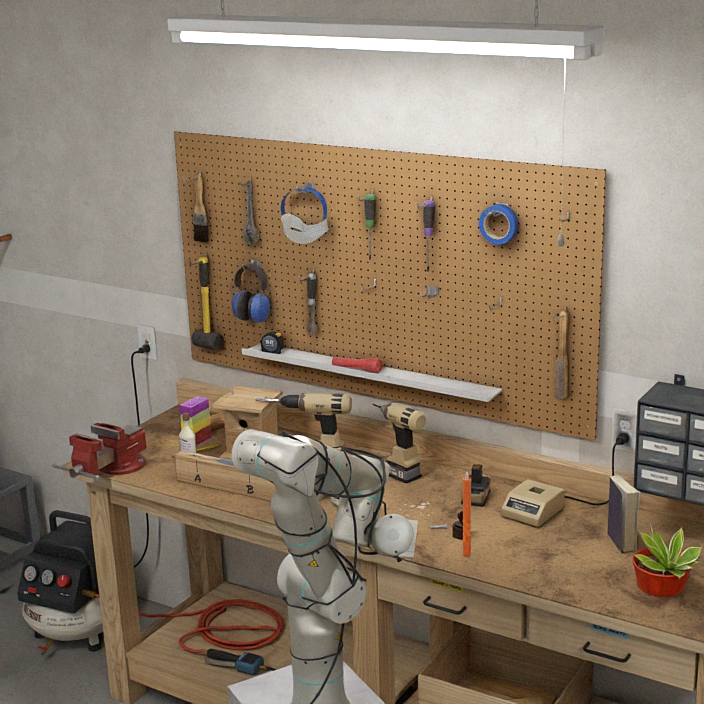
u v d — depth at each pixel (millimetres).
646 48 3309
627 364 3617
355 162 3861
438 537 3570
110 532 4153
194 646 4337
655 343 3551
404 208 3819
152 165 4327
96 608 4651
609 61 3372
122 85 4287
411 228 3828
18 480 5029
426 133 3729
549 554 3461
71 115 4453
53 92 4464
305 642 3018
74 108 4435
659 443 3452
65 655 4682
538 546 3505
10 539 5389
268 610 4520
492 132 3616
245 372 4393
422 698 3819
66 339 4821
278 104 3975
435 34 3036
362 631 3696
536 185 3567
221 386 4473
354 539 3039
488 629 3440
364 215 3903
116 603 4248
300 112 3941
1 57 4545
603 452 3746
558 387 3703
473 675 4114
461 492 3830
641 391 3619
